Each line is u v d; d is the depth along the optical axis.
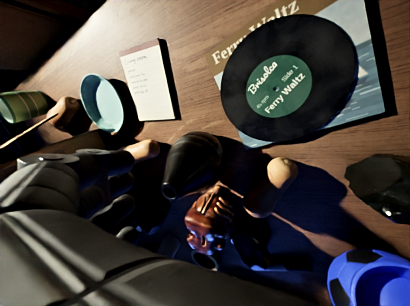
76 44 0.389
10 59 0.532
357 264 0.256
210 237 0.305
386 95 0.205
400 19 0.176
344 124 0.236
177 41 0.286
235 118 0.292
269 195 0.286
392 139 0.221
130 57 0.332
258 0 0.217
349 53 0.196
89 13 0.470
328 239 0.329
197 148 0.270
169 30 0.283
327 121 0.236
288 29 0.210
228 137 0.325
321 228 0.325
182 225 0.538
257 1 0.218
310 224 0.332
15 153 1.908
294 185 0.310
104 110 0.444
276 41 0.221
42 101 0.532
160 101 0.348
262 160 0.316
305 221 0.334
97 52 0.373
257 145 0.299
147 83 0.342
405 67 0.189
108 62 0.372
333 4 0.186
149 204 0.467
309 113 0.241
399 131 0.215
